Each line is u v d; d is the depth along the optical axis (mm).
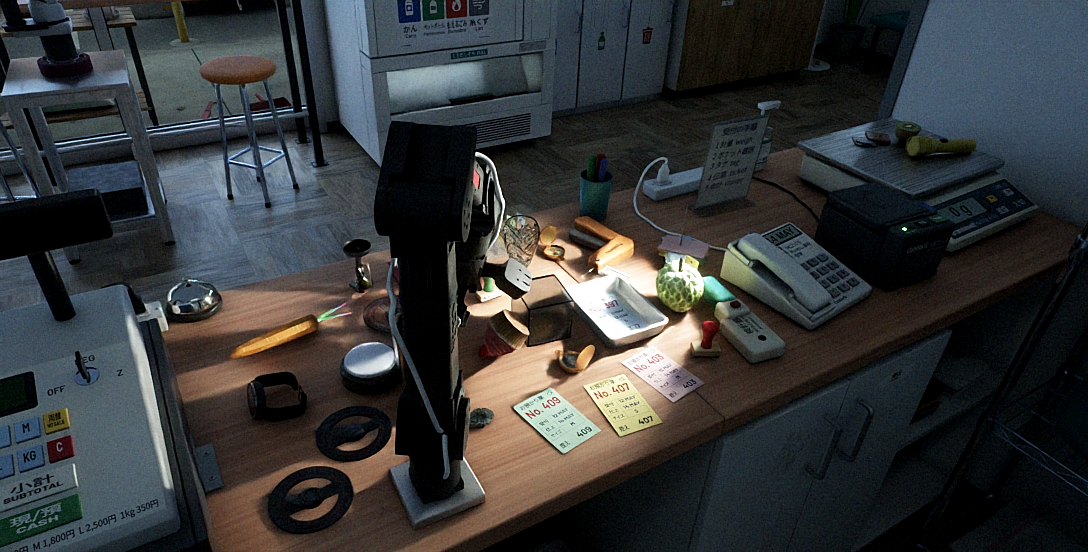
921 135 1686
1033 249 1452
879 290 1300
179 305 1120
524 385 1047
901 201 1340
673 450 974
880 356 1183
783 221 1506
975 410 1847
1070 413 1424
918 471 1986
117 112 3707
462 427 815
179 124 3734
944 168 1529
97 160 3600
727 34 4615
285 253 2961
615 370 1083
